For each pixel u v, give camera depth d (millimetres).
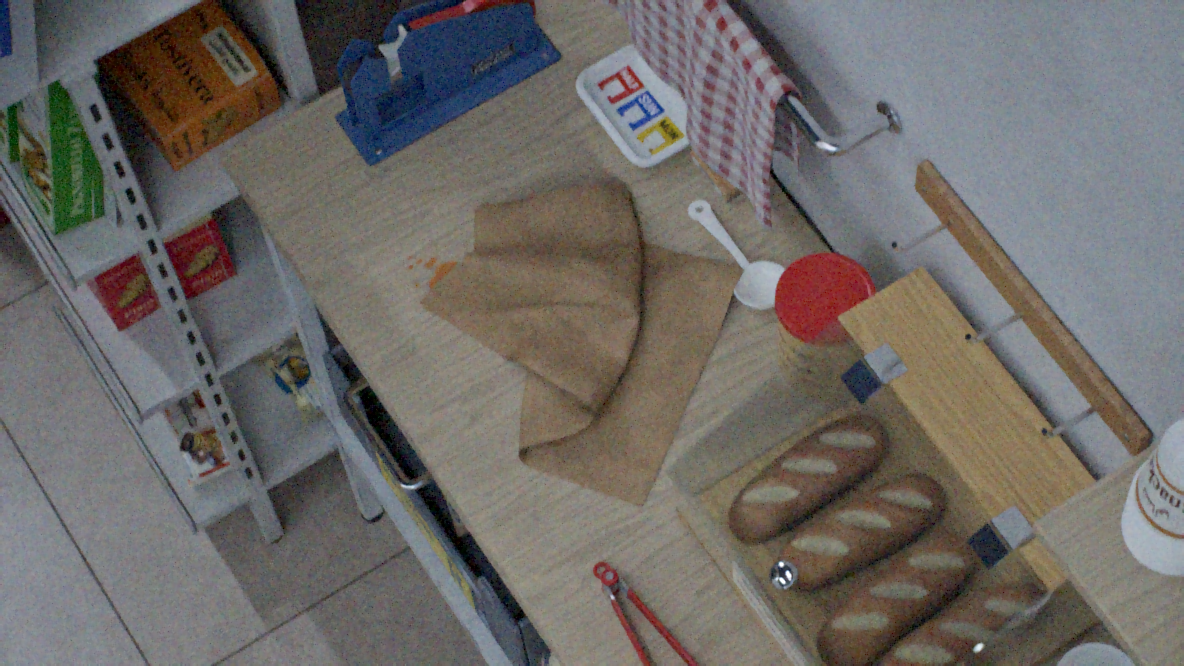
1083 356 2045
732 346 2421
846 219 2393
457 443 2385
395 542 3301
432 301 2421
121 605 3273
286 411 3205
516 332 2426
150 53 2618
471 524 2352
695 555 2332
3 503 3337
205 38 2625
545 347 2407
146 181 2630
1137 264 1878
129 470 3353
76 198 2561
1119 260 1902
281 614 3262
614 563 2331
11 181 2621
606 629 2304
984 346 2198
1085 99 1807
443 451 2382
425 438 2388
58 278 2939
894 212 2270
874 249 2369
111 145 2442
